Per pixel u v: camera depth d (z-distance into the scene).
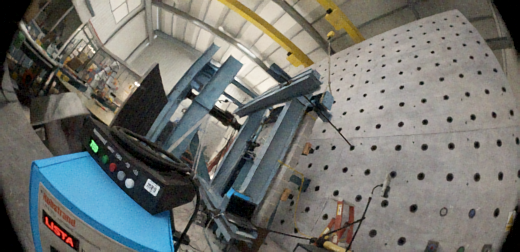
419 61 2.391
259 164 2.293
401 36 3.141
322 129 4.208
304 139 2.611
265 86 13.870
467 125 1.127
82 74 2.045
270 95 2.844
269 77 12.255
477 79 0.956
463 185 0.922
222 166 3.669
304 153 2.531
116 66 1.914
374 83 3.427
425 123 1.968
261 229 2.096
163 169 0.233
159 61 12.075
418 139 1.926
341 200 1.898
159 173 0.205
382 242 1.553
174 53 12.719
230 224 1.453
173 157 0.326
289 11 6.190
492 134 0.612
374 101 3.183
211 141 9.141
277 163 2.496
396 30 3.407
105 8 4.024
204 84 5.636
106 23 4.969
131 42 8.919
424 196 1.423
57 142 0.455
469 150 1.001
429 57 2.143
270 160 2.468
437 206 1.165
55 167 0.070
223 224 1.581
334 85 4.850
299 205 3.321
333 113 4.189
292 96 2.666
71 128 0.556
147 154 0.197
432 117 1.809
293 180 3.362
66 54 3.318
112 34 6.218
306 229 2.777
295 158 2.504
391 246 1.402
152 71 1.491
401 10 3.590
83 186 0.096
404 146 2.115
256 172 2.350
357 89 3.864
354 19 5.371
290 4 6.360
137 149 0.190
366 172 2.547
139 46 10.182
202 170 5.272
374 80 3.471
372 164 2.502
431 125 1.784
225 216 1.499
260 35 9.192
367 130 2.987
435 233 0.970
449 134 1.419
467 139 1.086
